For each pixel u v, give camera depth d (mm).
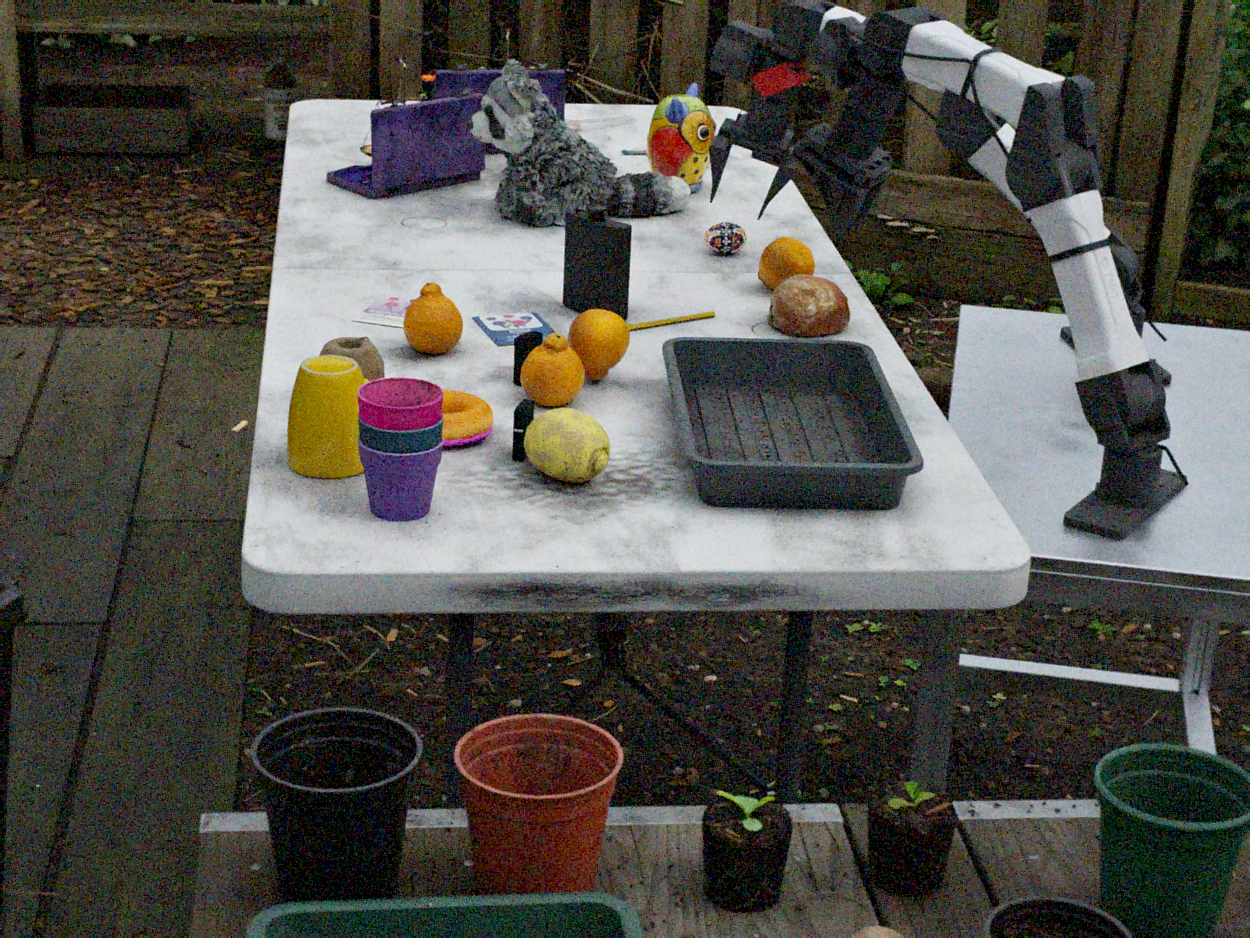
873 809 1540
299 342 2683
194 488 4132
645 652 3608
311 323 2747
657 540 2203
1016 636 3713
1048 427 2719
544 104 3122
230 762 3235
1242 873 1581
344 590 2120
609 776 1460
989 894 1556
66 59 7210
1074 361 2940
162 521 4002
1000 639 3692
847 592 2171
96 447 4288
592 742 1520
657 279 2960
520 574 2131
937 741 2479
